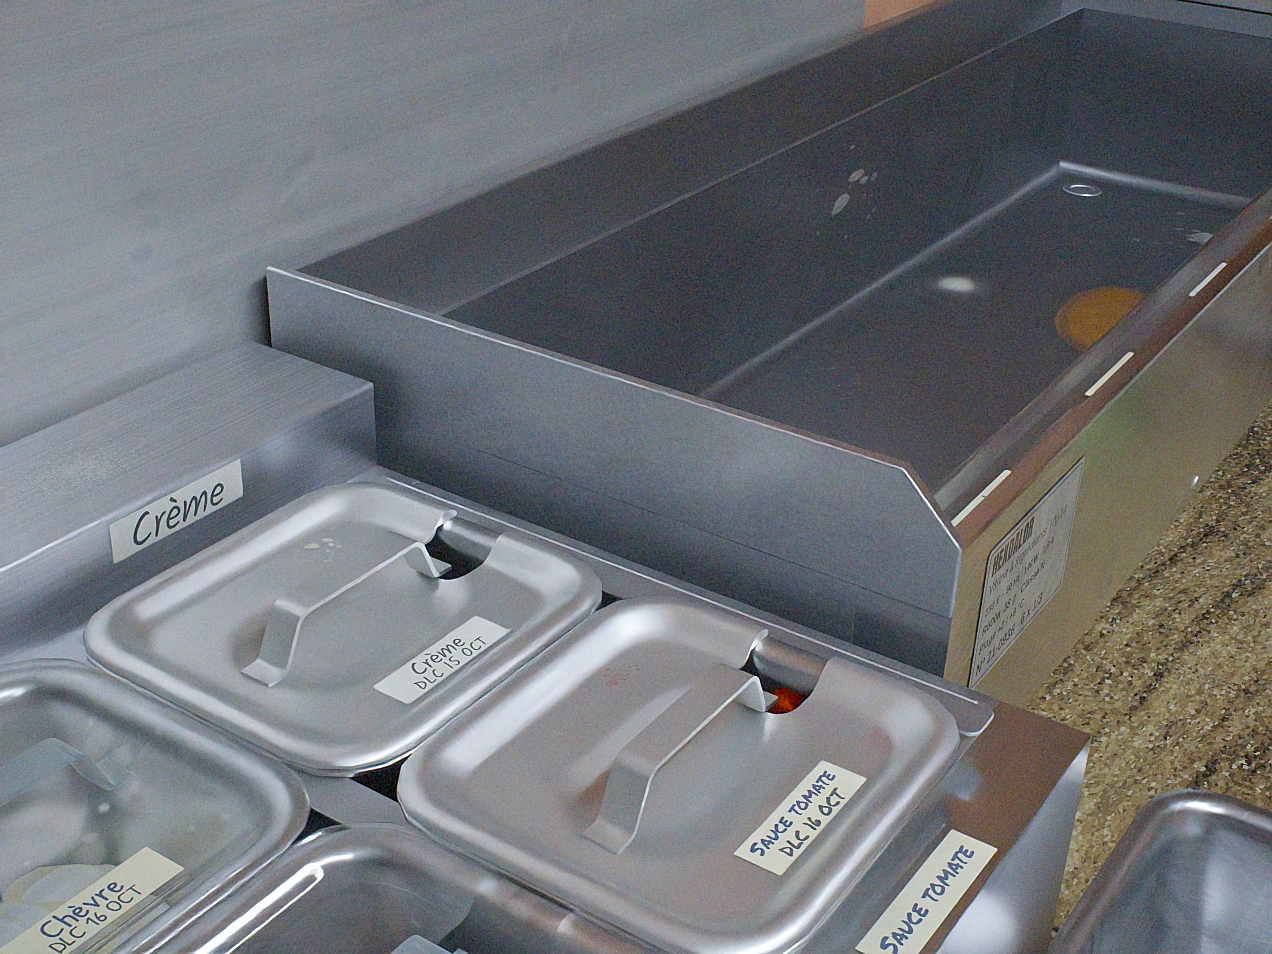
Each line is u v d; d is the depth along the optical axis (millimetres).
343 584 672
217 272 843
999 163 1591
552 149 1055
